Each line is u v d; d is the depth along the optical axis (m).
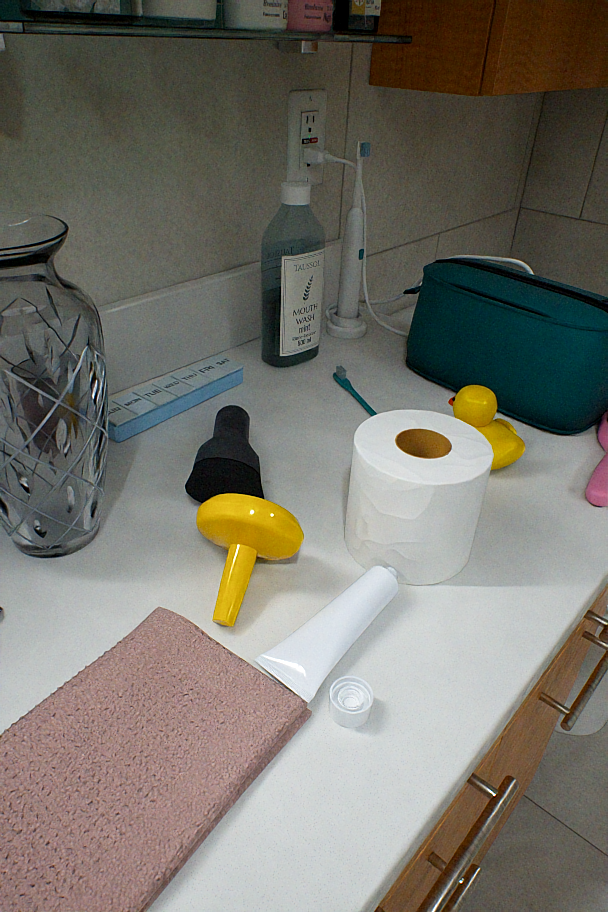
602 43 0.964
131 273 0.732
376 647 0.460
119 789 0.359
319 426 0.711
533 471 0.655
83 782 0.361
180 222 0.755
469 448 0.497
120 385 0.754
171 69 0.670
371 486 0.483
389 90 0.938
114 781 0.363
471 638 0.470
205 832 0.346
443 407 0.759
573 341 0.658
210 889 0.328
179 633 0.446
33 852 0.330
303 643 0.440
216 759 0.374
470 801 0.659
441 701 0.425
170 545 0.541
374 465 0.473
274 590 0.502
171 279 0.778
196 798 0.354
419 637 0.469
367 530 0.505
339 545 0.549
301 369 0.827
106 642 0.454
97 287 0.707
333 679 0.436
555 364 0.674
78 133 0.624
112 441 0.669
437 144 1.082
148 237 0.730
